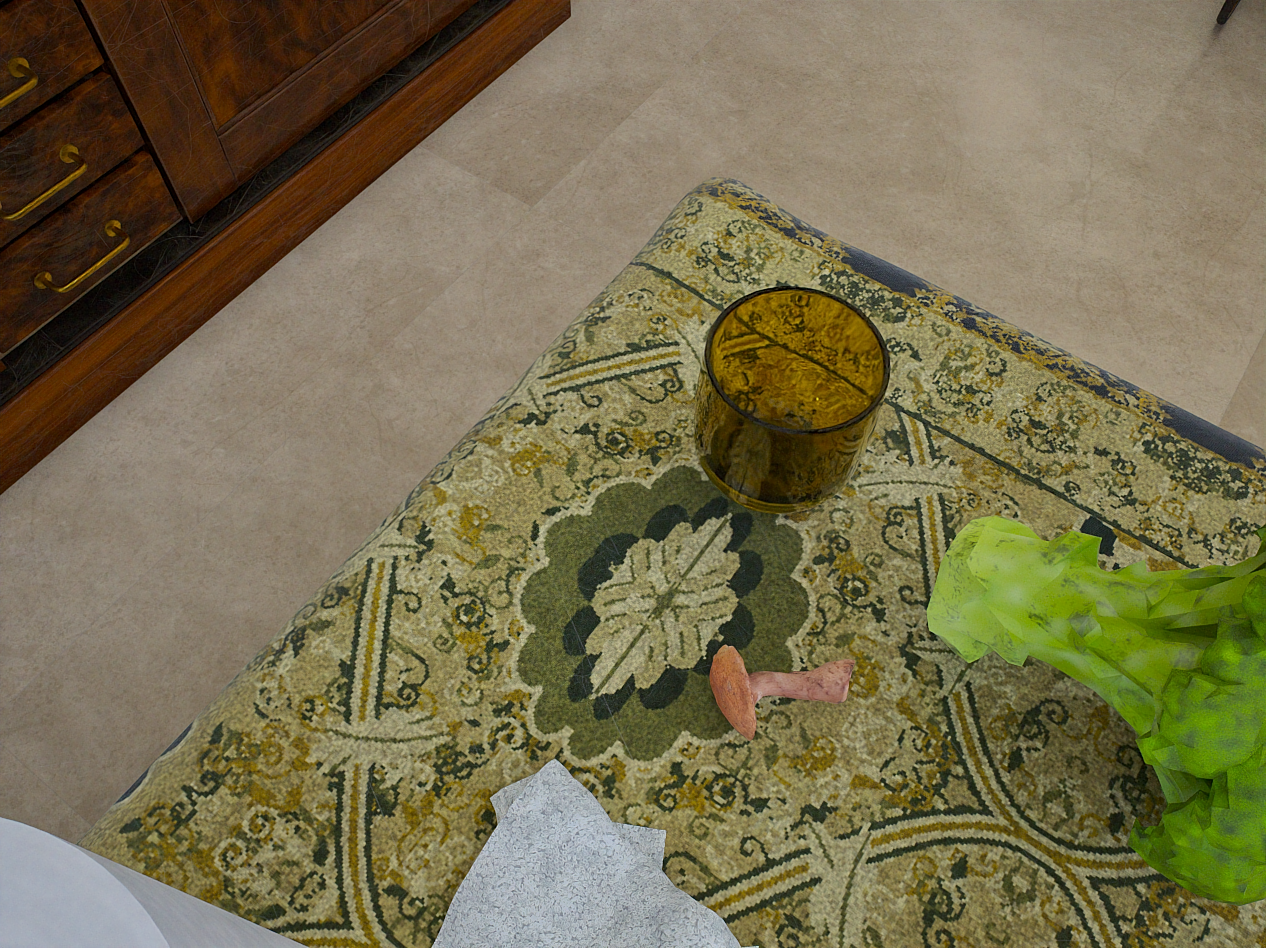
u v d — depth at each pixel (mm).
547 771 399
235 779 407
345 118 1544
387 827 403
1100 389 511
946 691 435
